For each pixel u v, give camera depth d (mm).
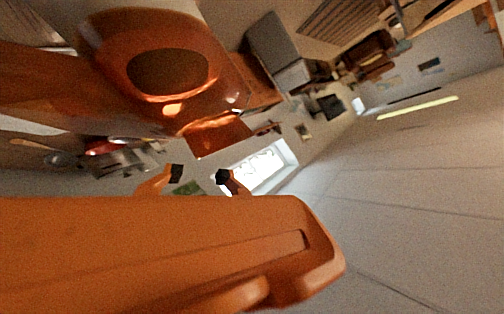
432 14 919
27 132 358
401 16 982
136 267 53
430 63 4412
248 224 88
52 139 470
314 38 2044
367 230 865
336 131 3507
